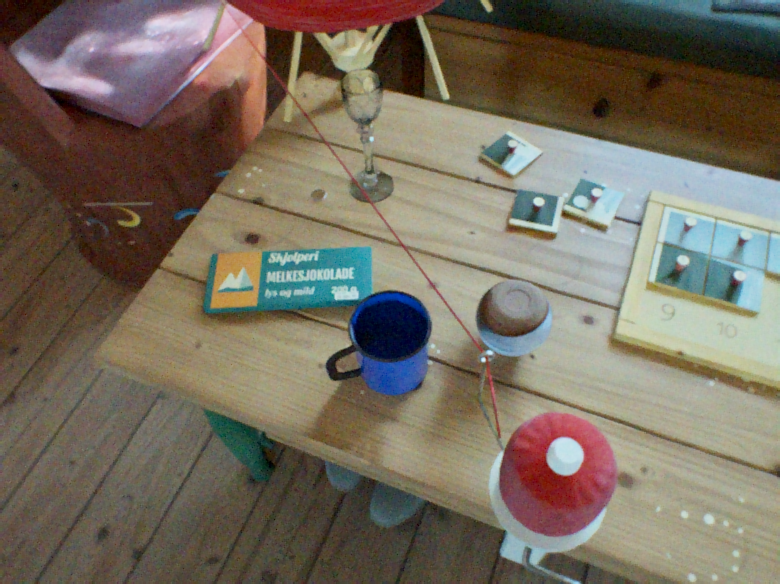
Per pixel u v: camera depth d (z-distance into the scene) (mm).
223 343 736
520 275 772
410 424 671
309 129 931
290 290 757
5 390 1277
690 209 804
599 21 1238
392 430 669
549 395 684
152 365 723
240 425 948
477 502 624
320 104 961
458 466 644
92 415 1239
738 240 768
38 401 1260
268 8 691
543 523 506
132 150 1052
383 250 802
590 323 731
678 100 1298
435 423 671
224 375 713
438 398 687
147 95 1037
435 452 654
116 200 1166
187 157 1125
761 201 821
